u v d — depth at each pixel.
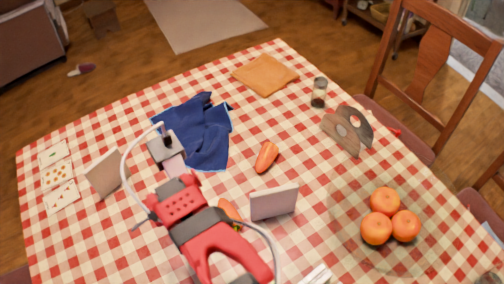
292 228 0.600
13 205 1.469
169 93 0.852
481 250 0.538
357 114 0.690
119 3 2.969
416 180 0.657
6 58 1.899
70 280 0.527
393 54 2.145
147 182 0.672
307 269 0.547
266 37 2.377
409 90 1.094
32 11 1.801
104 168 0.605
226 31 2.436
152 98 0.842
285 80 0.858
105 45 2.424
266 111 0.799
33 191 0.656
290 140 0.738
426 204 0.618
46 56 2.114
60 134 0.771
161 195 0.332
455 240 0.559
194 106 0.752
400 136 1.120
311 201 0.636
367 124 0.678
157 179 0.677
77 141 0.753
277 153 0.686
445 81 2.055
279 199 0.563
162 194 0.332
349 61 2.173
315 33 2.414
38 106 1.984
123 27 2.602
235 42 2.339
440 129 1.034
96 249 0.572
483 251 0.536
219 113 0.767
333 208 0.624
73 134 0.769
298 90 0.847
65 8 3.030
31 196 0.647
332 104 0.811
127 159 0.713
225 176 0.679
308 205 0.630
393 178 0.663
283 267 0.552
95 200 0.643
